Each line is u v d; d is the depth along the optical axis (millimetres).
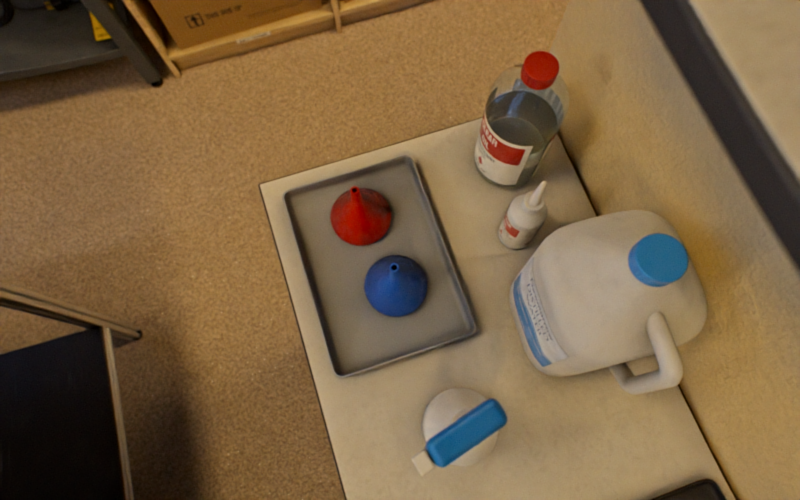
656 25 212
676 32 203
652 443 642
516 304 649
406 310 673
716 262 531
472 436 413
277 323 1598
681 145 527
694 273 502
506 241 697
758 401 540
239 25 1757
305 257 706
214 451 1494
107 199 1720
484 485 630
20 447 1286
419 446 643
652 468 634
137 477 1476
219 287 1632
